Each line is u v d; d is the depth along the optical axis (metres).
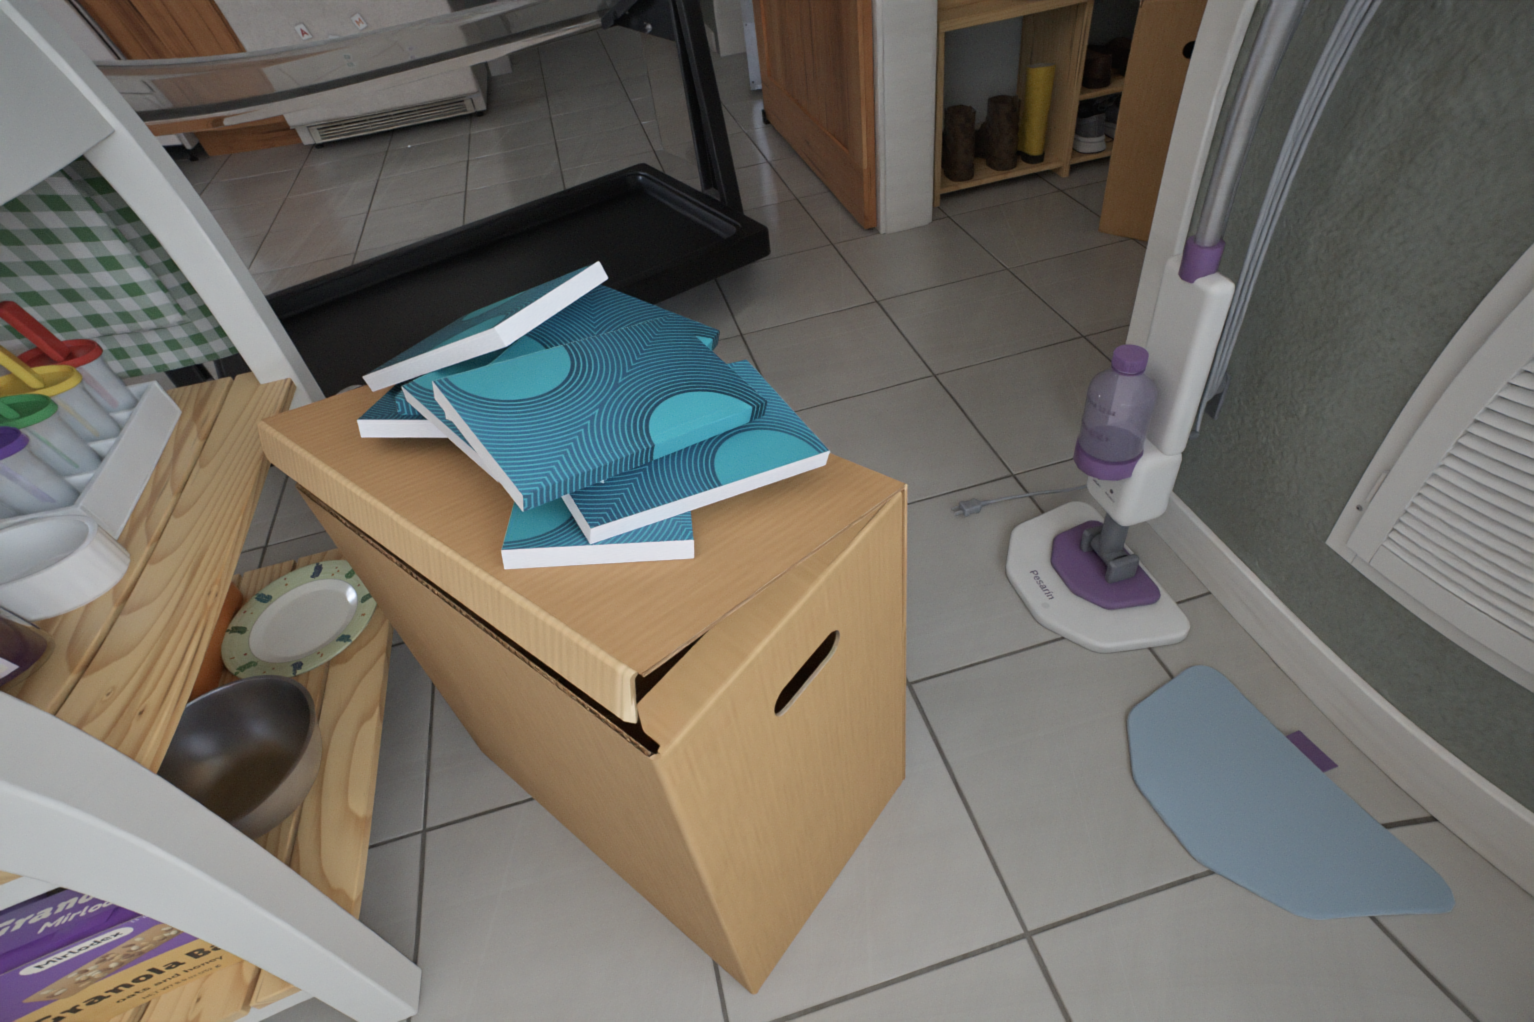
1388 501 0.821
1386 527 0.831
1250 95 0.728
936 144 2.077
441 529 0.568
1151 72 1.697
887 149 1.959
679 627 0.482
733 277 2.034
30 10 0.753
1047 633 1.126
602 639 0.471
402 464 0.647
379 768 1.093
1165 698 1.021
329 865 0.830
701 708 0.521
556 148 2.948
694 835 0.577
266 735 0.940
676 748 0.509
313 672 1.025
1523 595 0.748
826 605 0.613
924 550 1.268
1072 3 1.924
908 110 1.910
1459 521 0.768
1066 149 2.183
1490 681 0.807
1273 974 0.805
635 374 0.593
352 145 3.285
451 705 0.994
